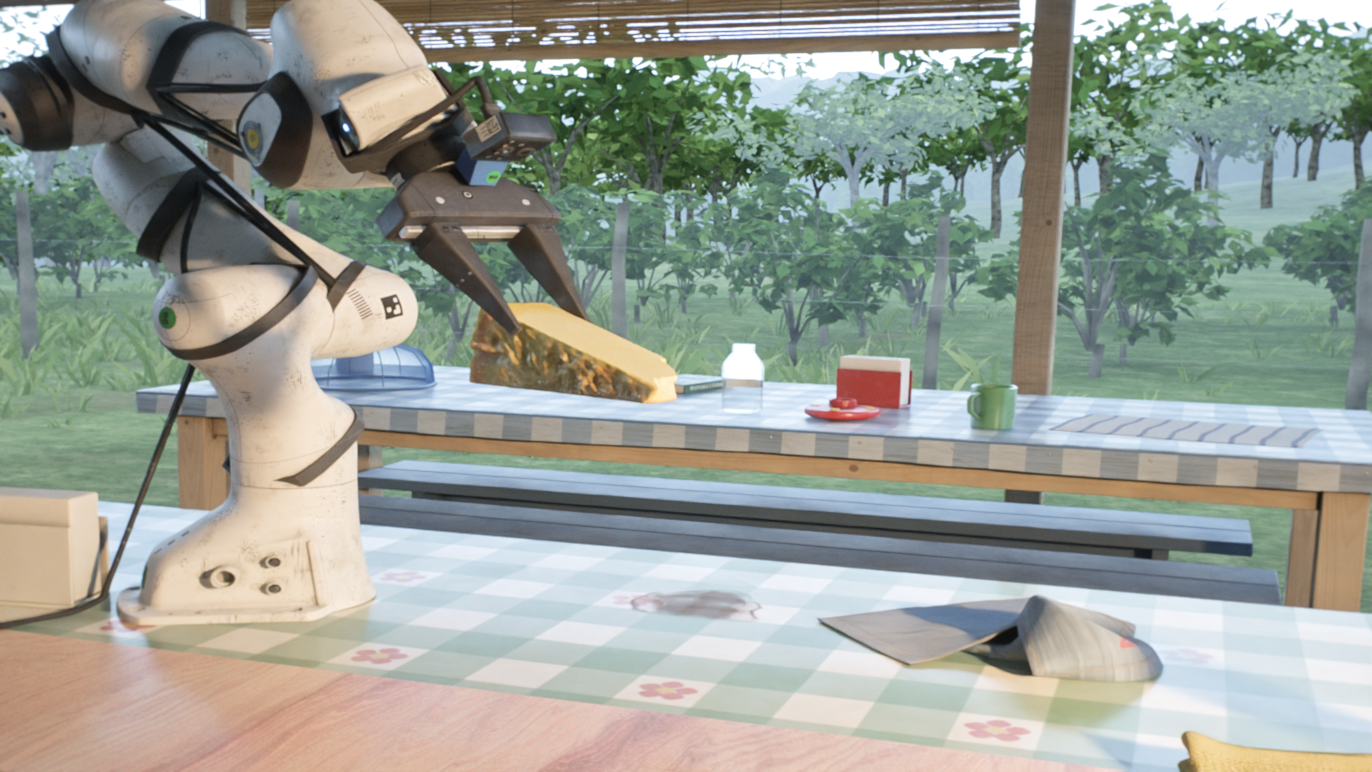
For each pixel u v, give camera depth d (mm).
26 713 1020
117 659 1151
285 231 1343
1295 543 3014
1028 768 944
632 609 1332
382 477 3498
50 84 1280
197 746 960
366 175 1011
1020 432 2612
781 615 1319
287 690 1080
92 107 1316
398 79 936
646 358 901
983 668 1165
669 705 1061
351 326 1309
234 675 1114
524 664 1156
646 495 3311
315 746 964
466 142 952
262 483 1291
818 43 3666
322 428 1295
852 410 2734
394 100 940
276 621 1269
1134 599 1399
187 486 3114
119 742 965
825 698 1083
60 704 1040
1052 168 3520
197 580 1276
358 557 1345
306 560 1291
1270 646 1242
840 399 2805
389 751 957
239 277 1234
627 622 1287
